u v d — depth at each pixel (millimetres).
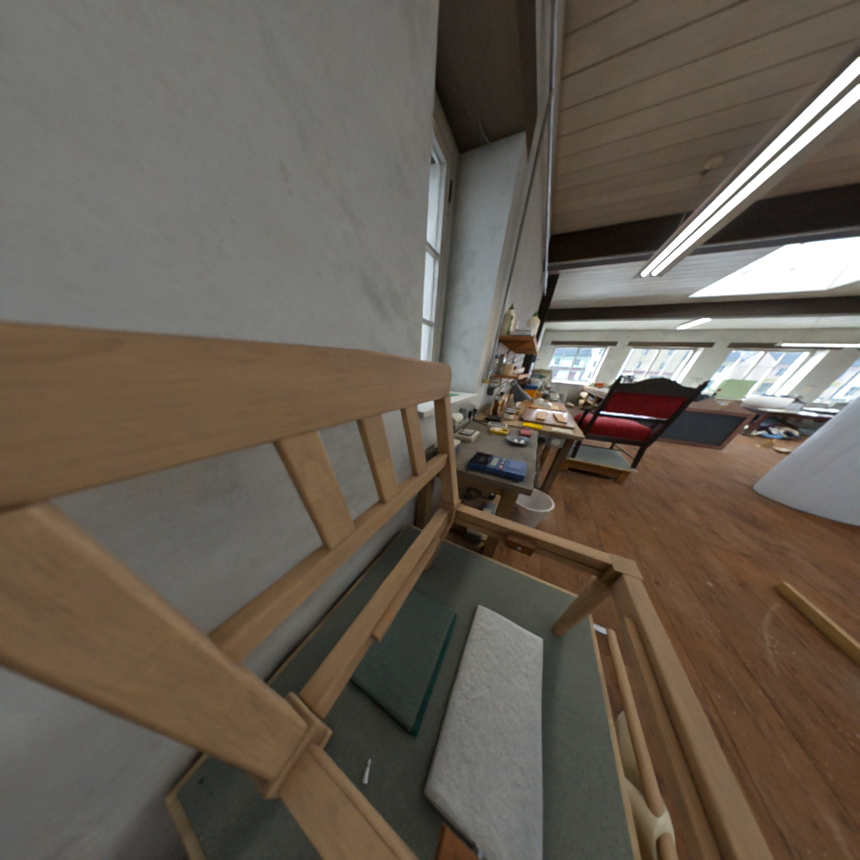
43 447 77
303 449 171
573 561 429
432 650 503
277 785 166
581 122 1097
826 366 4638
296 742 180
